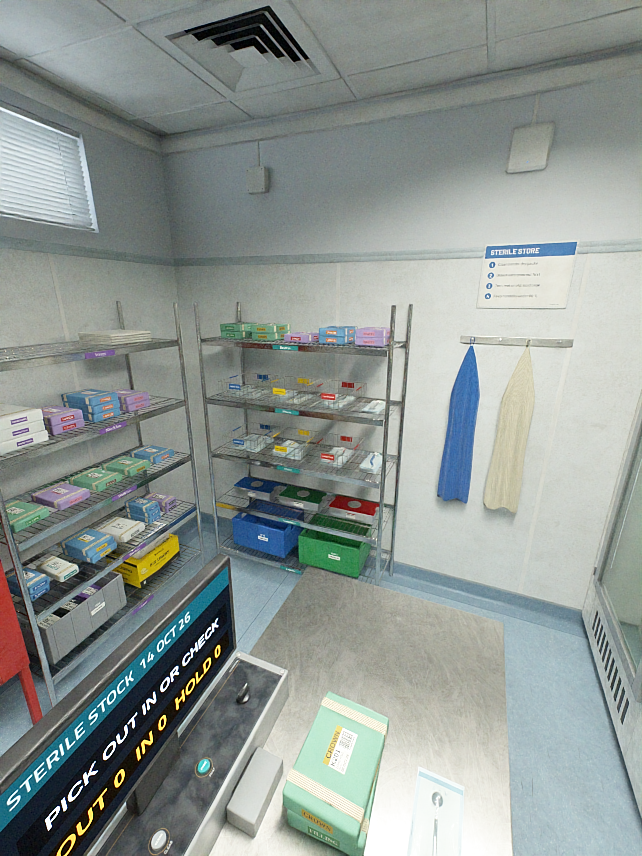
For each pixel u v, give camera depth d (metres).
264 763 0.800
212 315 2.688
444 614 1.219
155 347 2.056
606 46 1.585
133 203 2.344
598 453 2.028
